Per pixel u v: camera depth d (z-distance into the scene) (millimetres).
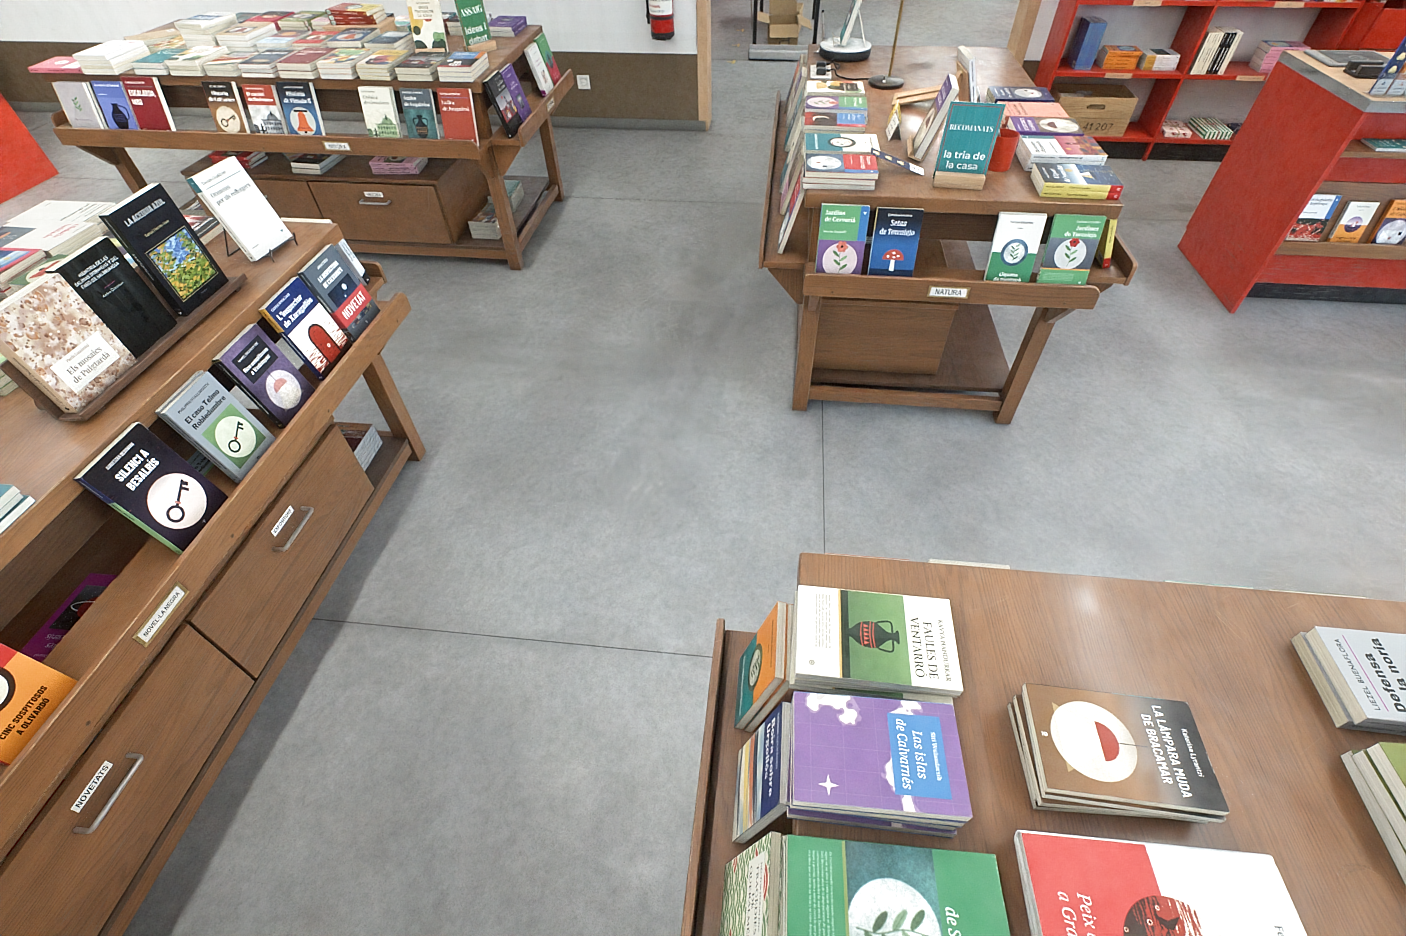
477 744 1685
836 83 2452
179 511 1312
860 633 871
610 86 4497
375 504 2150
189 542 1324
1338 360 2749
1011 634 917
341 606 1973
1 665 1029
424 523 2193
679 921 1418
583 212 3779
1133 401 2583
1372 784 750
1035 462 2358
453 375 2744
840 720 764
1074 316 2995
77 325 1244
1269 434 2445
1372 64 2527
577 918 1423
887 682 823
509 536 2151
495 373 2750
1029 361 2281
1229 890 669
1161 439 2433
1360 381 2653
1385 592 1968
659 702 1756
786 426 2504
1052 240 1898
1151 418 2513
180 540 1308
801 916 652
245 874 1488
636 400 2619
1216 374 2694
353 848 1522
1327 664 848
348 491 1999
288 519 1753
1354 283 2967
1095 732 763
